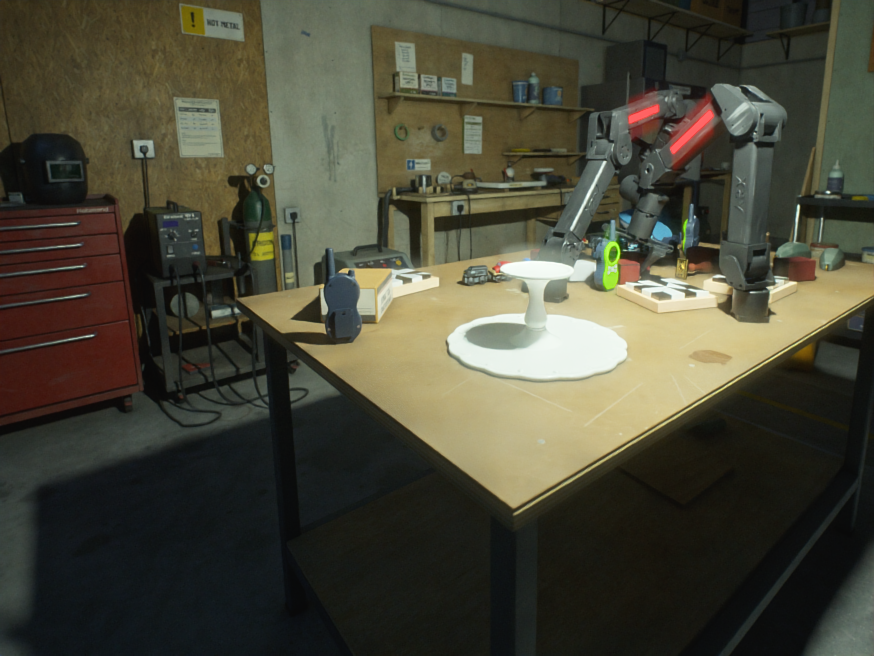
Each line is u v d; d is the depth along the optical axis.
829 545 1.468
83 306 2.055
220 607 1.282
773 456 1.539
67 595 1.321
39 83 2.255
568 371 0.723
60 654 1.163
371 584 1.089
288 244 2.534
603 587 1.076
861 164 3.008
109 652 1.167
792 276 1.243
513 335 0.863
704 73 5.752
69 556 1.451
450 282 1.274
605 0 4.399
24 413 1.986
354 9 3.106
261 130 2.866
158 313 2.174
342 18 3.067
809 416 2.192
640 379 0.711
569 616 1.009
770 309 1.028
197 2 2.588
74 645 1.184
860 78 2.963
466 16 3.627
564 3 4.219
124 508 1.650
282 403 1.163
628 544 1.195
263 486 1.755
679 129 1.284
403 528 1.253
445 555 1.167
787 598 1.294
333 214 3.203
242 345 2.711
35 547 1.486
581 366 0.740
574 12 4.308
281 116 2.923
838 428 2.094
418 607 1.032
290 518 1.215
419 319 0.984
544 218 4.181
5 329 1.915
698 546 1.187
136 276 2.440
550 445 0.551
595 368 0.730
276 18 2.833
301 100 2.981
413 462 1.886
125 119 2.468
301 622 1.239
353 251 2.831
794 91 5.827
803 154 5.833
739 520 1.270
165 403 2.360
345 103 3.152
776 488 1.391
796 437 2.030
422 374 0.734
